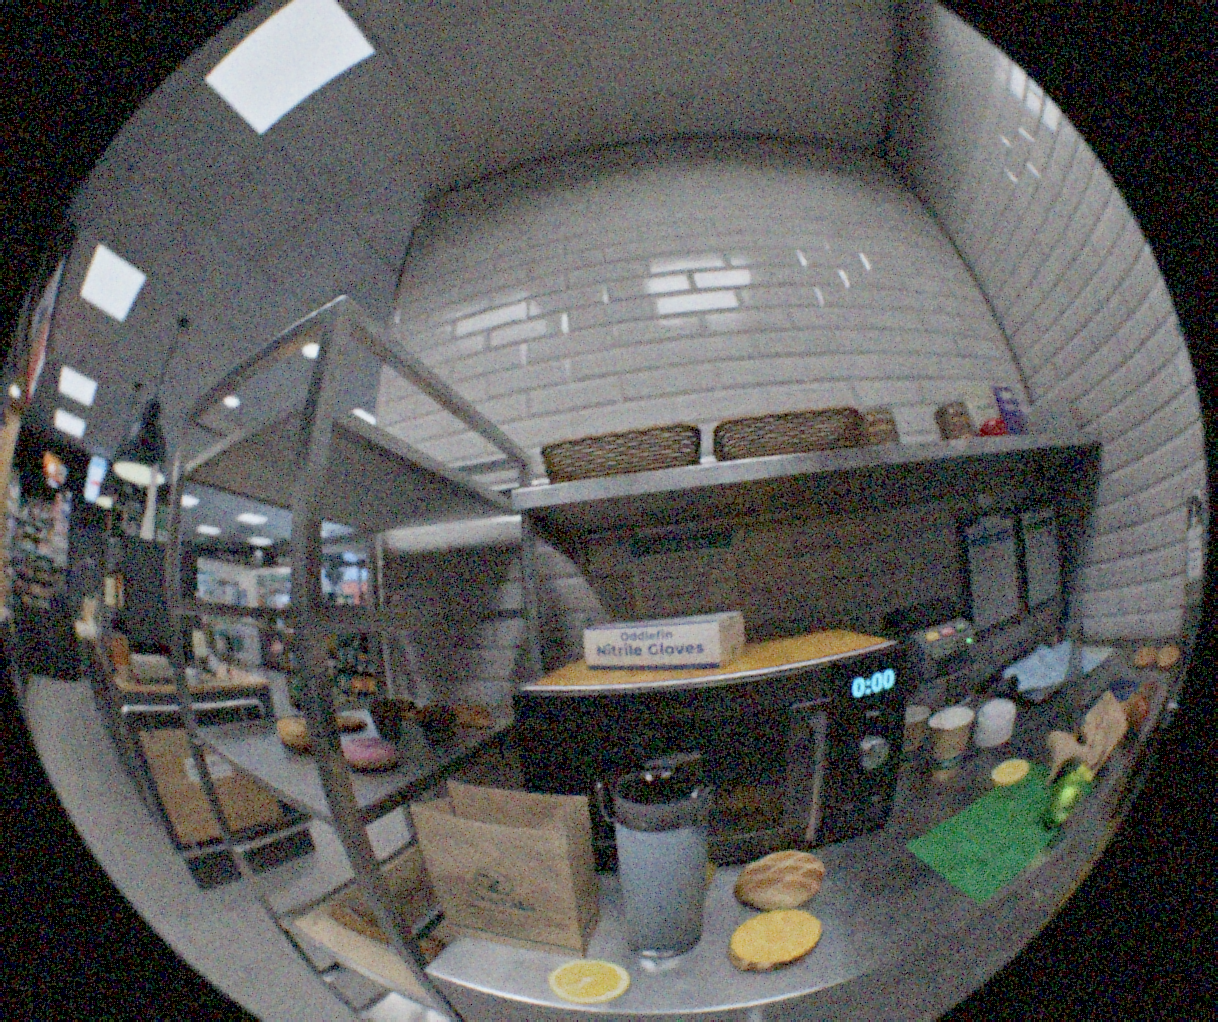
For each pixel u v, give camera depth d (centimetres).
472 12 43.6
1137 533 23.8
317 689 28.4
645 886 25.1
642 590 88.9
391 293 192.4
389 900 24.2
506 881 26.9
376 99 72.4
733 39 58.8
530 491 65.6
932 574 75.0
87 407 125.3
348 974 37.9
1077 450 47.0
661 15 51.7
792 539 84.5
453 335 112.9
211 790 31.8
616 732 46.7
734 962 18.7
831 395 87.6
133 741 47.2
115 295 70.0
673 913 23.7
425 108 85.6
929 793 37.4
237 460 42.5
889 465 55.7
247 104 37.9
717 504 74.4
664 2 44.7
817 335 90.8
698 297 99.0
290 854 99.6
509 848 27.6
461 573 98.1
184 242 84.5
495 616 73.0
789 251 96.5
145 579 85.3
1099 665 29.0
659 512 77.0
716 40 61.0
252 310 161.7
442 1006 17.5
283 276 148.6
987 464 58.1
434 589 99.1
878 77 52.3
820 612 80.2
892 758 37.2
